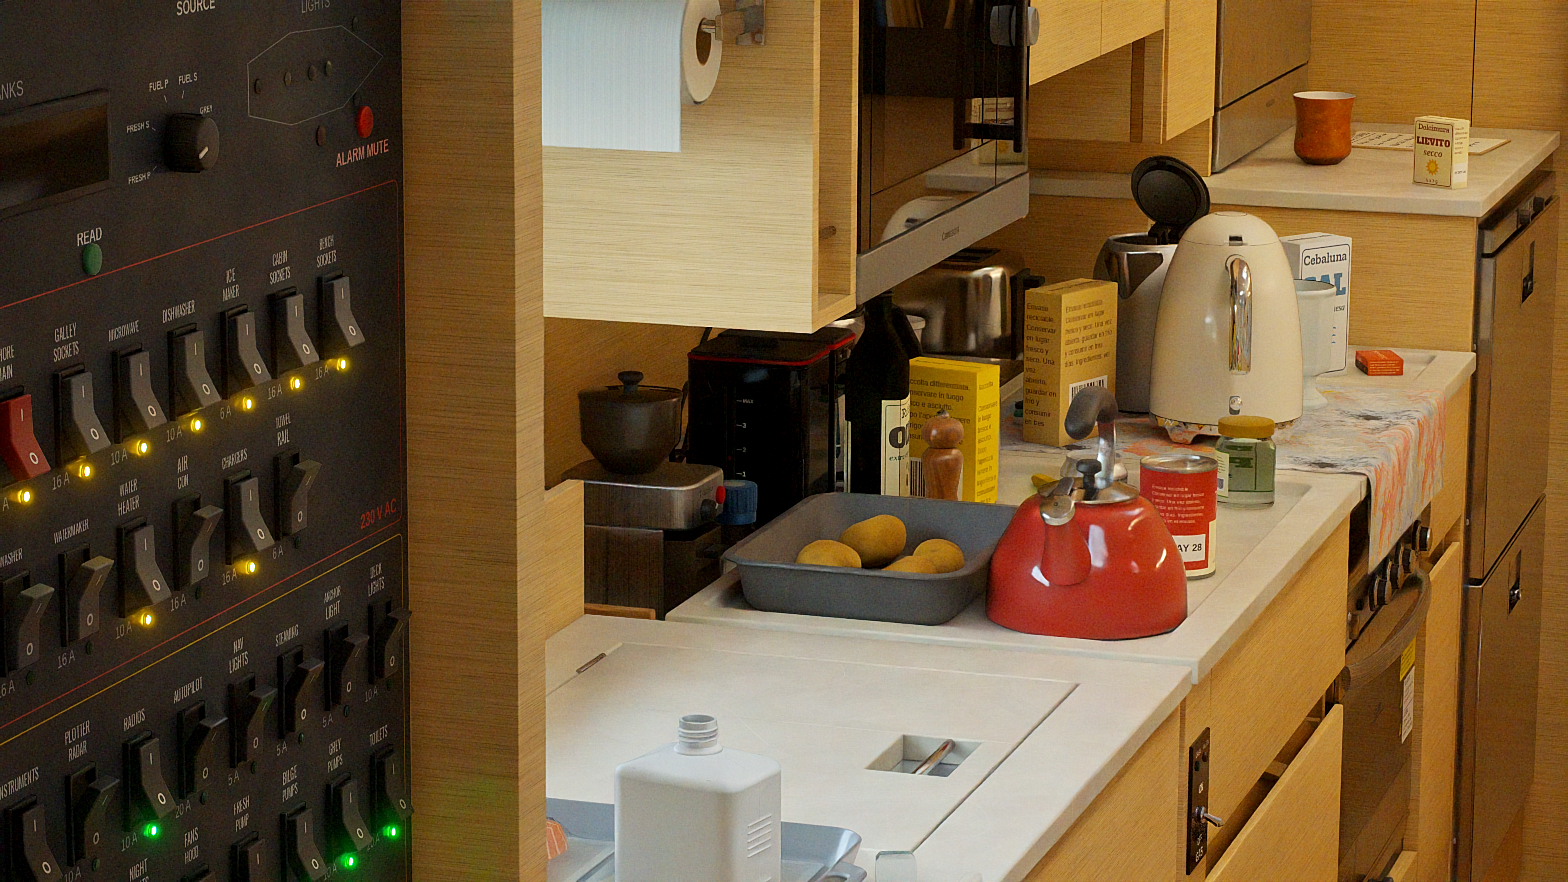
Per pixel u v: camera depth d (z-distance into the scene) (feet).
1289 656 13.346
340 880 6.857
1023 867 9.976
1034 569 12.230
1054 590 12.190
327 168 6.609
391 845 7.056
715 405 13.852
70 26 5.749
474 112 6.915
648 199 12.057
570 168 12.115
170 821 6.226
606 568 12.968
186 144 6.030
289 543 6.569
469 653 7.112
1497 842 18.009
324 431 6.669
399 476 6.978
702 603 12.422
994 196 13.790
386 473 6.924
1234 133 17.498
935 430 13.293
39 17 5.662
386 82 6.812
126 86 5.923
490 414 7.013
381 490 6.908
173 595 6.182
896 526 13.059
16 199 5.598
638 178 12.054
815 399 13.860
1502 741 17.941
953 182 13.312
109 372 5.933
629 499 12.890
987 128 13.669
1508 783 18.229
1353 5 18.916
